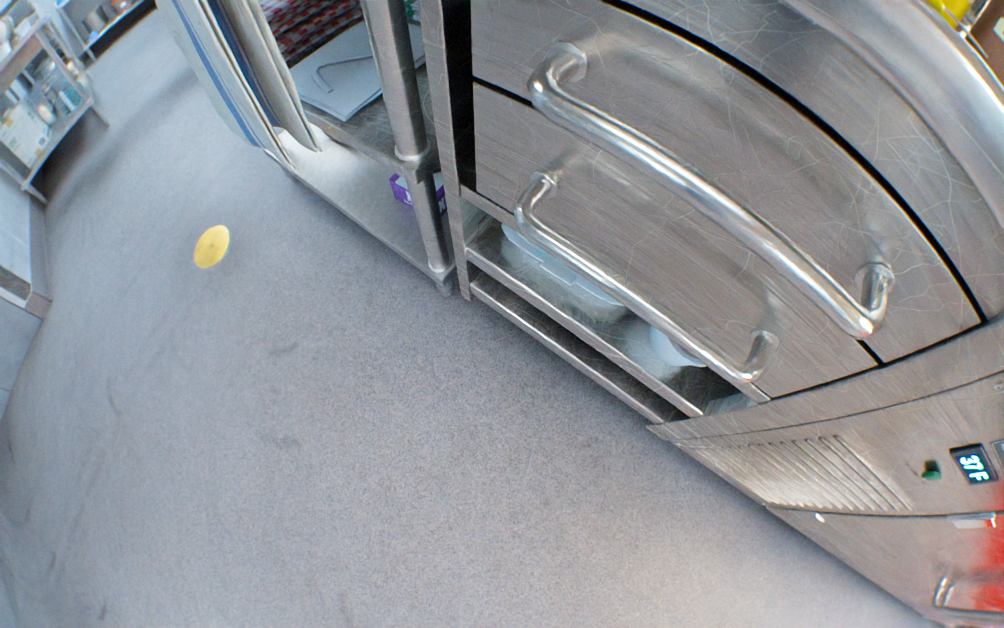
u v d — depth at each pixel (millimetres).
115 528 618
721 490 746
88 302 892
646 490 755
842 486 322
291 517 712
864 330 134
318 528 707
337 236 984
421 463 777
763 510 717
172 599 570
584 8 164
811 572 628
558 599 662
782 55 115
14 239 734
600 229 322
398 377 847
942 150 75
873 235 138
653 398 611
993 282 75
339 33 589
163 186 1081
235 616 587
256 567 652
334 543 697
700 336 263
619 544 709
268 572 651
